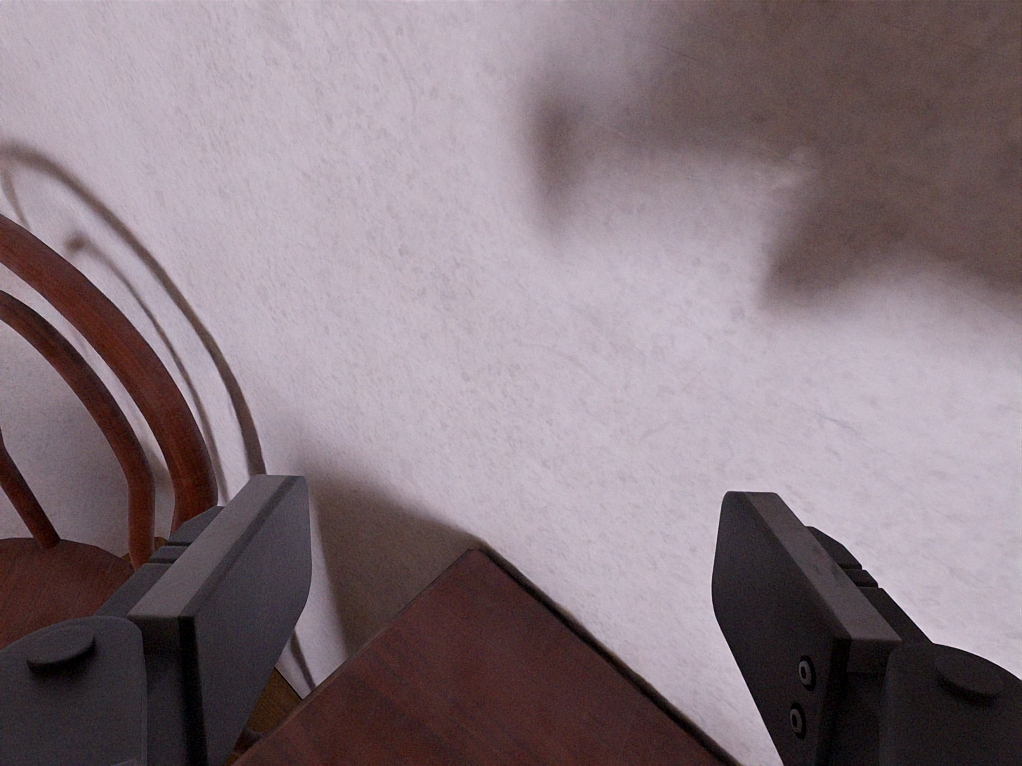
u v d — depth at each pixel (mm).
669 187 177
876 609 80
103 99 406
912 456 168
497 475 312
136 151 412
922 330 152
